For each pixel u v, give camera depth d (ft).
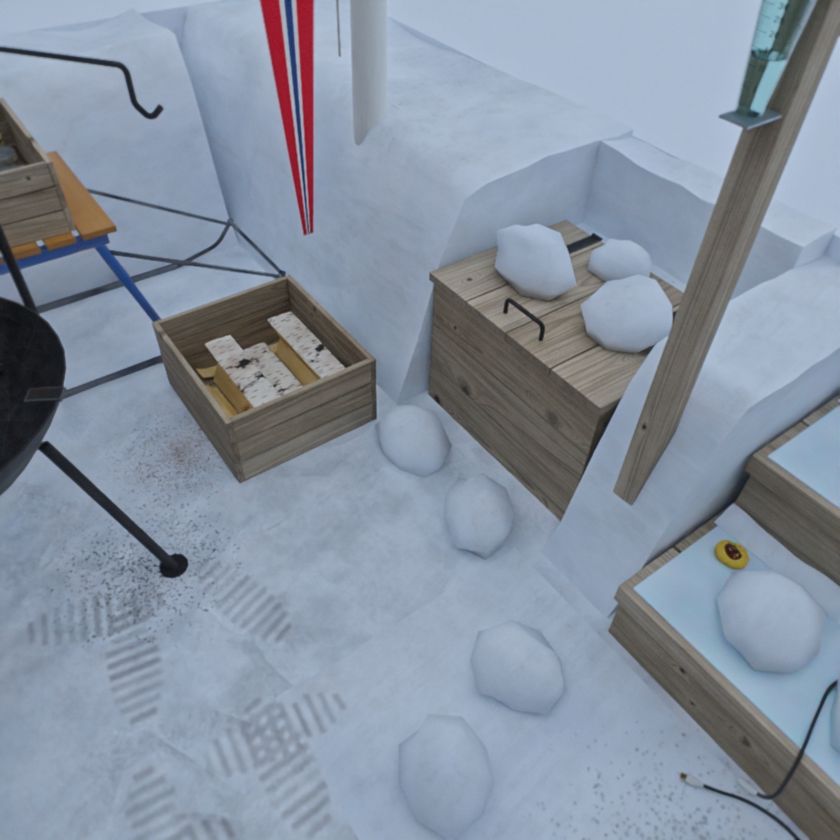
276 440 5.341
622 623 4.451
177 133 7.035
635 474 4.256
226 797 3.857
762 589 3.908
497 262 5.134
